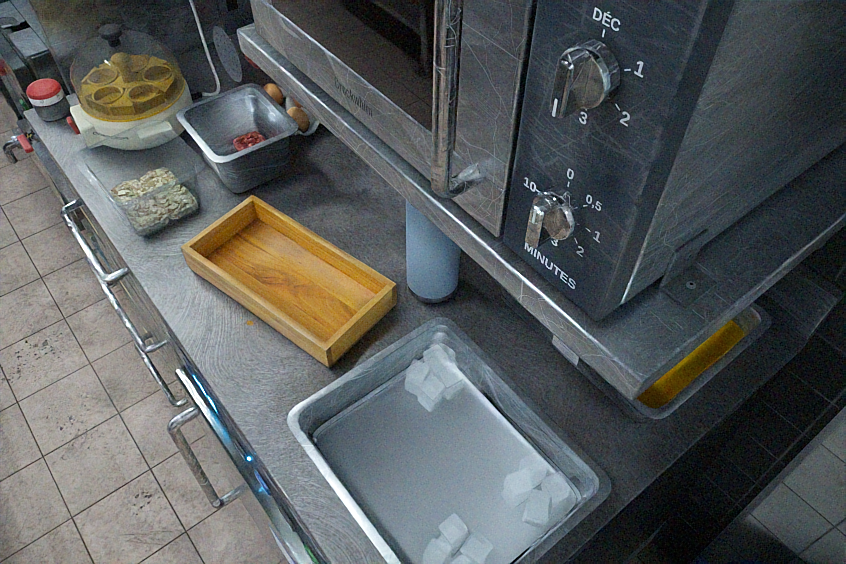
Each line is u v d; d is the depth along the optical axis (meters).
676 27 0.334
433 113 0.458
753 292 0.555
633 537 1.268
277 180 1.221
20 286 2.215
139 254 1.105
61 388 1.974
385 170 0.662
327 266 1.076
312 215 1.165
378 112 0.621
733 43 0.357
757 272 0.564
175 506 1.756
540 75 0.427
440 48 0.417
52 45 1.304
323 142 1.289
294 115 1.255
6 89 1.745
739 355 0.990
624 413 0.928
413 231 0.931
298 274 1.065
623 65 0.371
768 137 0.492
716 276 0.561
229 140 1.270
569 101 0.381
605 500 0.851
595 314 0.504
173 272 1.082
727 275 0.562
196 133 1.146
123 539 1.701
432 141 0.476
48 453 1.847
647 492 0.924
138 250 1.111
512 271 0.565
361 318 0.966
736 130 0.441
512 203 0.520
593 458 0.886
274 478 0.866
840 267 0.929
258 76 1.425
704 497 1.443
